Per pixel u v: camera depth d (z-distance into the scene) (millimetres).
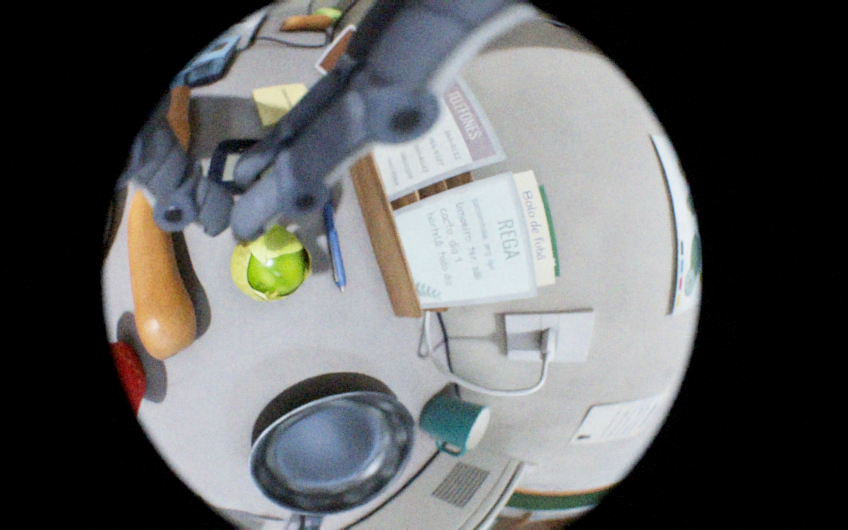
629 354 95
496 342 246
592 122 69
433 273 192
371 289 213
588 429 134
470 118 121
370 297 211
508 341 222
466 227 160
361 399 168
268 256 95
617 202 88
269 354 128
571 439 160
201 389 72
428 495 169
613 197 90
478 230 156
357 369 189
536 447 226
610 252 110
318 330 165
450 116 129
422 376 261
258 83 97
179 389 52
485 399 292
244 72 72
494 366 259
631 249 87
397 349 232
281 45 88
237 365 105
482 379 284
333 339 175
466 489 161
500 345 242
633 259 87
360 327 198
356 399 166
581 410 153
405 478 210
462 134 131
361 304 202
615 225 98
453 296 188
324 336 168
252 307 124
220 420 75
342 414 162
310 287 164
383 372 213
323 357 164
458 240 168
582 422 148
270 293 106
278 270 102
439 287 194
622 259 99
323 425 144
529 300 196
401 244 189
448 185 184
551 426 197
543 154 130
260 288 103
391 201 199
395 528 98
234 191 105
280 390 128
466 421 200
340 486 127
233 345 106
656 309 60
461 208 157
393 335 230
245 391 104
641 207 63
